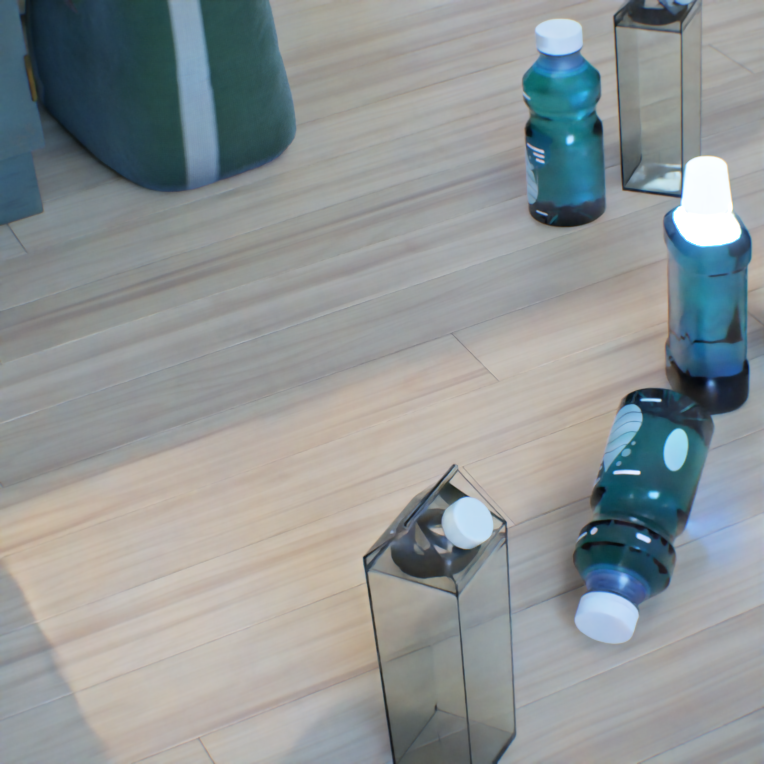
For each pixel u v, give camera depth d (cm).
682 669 132.2
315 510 149.6
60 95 199.4
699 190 146.3
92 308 175.6
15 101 175.6
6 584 145.5
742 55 205.2
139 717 132.9
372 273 176.3
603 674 132.5
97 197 192.0
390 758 127.9
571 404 157.8
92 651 138.7
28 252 184.6
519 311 169.3
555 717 129.6
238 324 171.4
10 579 145.9
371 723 130.7
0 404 164.6
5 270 182.3
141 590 143.7
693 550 142.0
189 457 156.4
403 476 152.1
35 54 201.7
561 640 135.6
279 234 183.2
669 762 125.4
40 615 142.3
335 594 142.9
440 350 165.5
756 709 128.5
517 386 160.4
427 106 201.5
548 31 171.4
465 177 188.9
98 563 146.6
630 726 128.3
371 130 198.3
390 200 186.6
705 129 192.8
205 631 139.5
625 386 159.1
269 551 146.1
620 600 132.5
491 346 165.4
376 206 185.9
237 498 151.6
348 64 211.0
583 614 132.9
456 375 162.4
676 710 129.1
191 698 134.0
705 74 202.3
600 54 208.0
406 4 222.3
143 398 163.5
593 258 175.2
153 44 181.4
